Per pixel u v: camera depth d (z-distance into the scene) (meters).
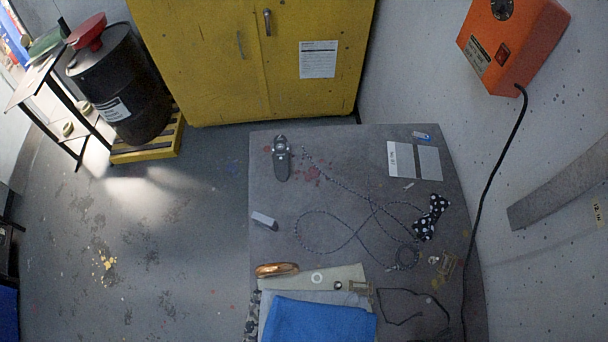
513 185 0.402
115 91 1.114
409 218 0.545
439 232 0.528
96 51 0.988
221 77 1.254
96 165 1.609
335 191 0.577
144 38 0.937
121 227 1.395
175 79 1.211
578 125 0.220
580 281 0.202
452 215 0.544
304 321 0.432
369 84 1.337
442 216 0.544
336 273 0.498
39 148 1.733
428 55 0.684
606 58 0.128
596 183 0.173
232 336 1.141
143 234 1.380
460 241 0.515
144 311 1.172
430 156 0.614
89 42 0.878
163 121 1.563
